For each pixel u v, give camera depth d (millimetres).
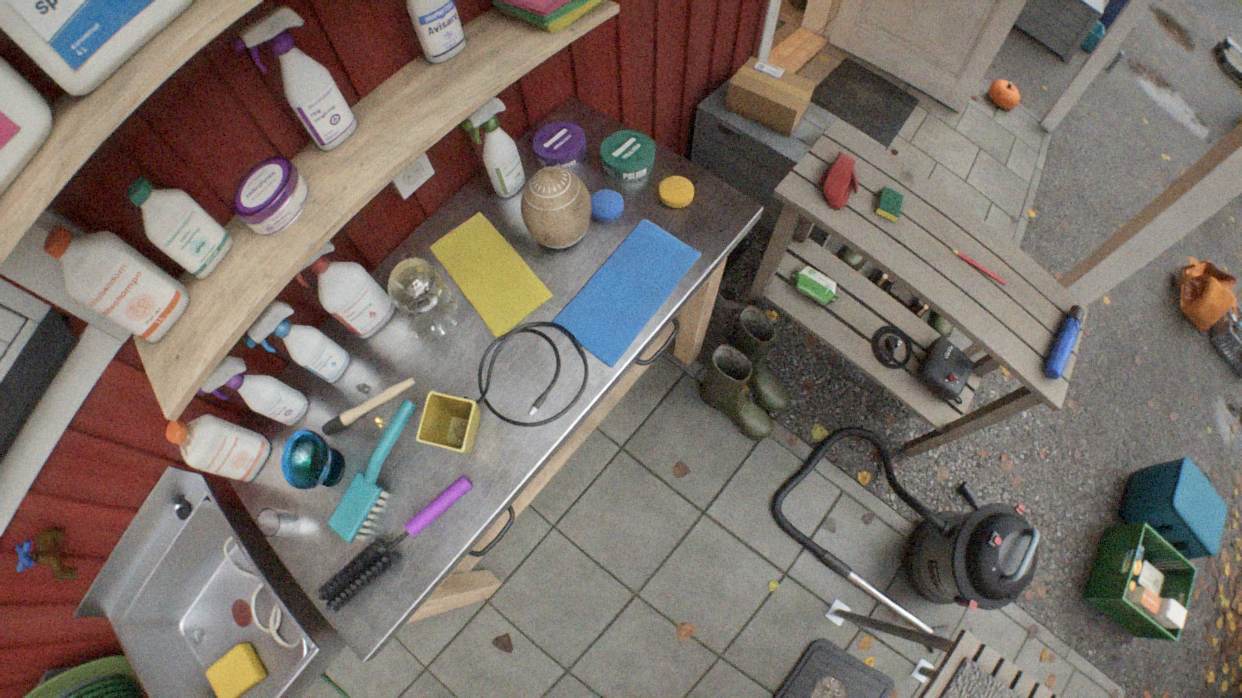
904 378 1513
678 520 1645
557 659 1467
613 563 1593
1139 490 1467
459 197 1072
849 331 1576
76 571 517
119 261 440
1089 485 1604
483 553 901
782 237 1315
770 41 1917
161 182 498
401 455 860
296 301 867
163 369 542
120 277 450
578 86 1186
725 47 1680
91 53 267
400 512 821
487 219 1047
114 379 560
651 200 1057
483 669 1447
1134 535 1327
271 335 868
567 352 932
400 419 812
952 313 1041
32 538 485
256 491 825
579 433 1550
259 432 871
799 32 2617
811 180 1179
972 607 1162
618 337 934
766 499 1664
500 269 994
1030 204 2157
